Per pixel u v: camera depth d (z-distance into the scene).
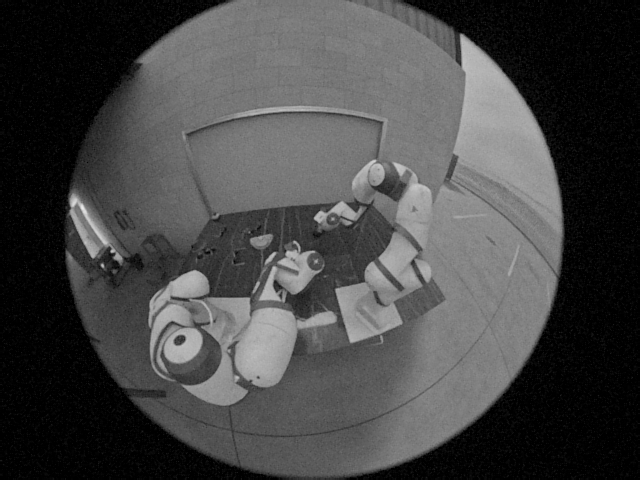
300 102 0.847
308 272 0.443
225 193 1.168
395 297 0.411
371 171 0.352
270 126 0.870
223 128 0.777
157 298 0.212
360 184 0.492
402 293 0.391
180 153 0.840
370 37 0.355
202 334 0.126
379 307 0.473
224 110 0.740
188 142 0.731
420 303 0.598
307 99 0.835
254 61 0.494
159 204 1.075
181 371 0.062
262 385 0.126
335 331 0.536
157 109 0.427
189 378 0.063
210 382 0.082
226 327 0.449
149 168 0.762
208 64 0.370
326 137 1.008
